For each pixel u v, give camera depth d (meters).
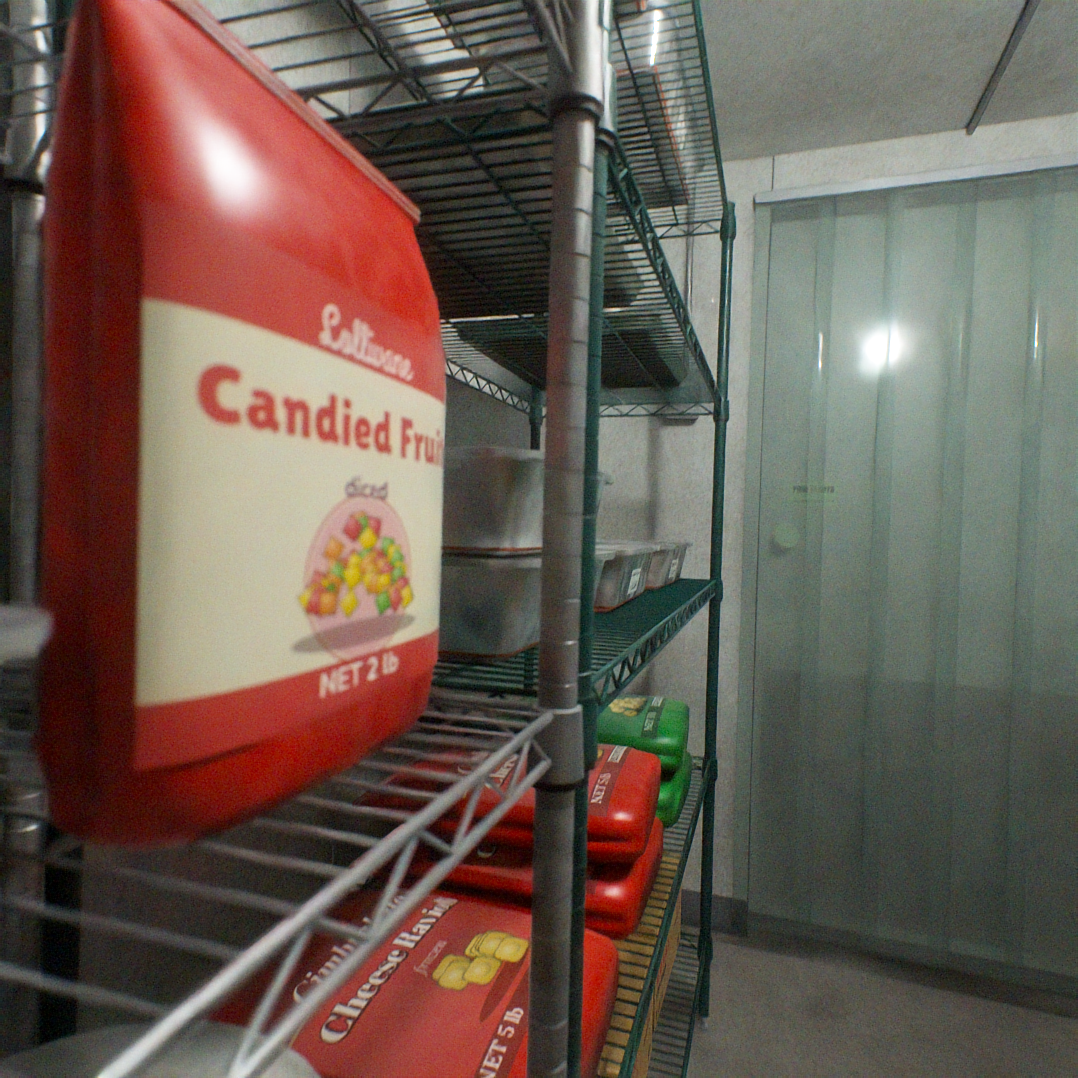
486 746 0.357
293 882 0.948
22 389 0.559
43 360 0.229
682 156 1.337
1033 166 1.741
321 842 1.004
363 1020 0.616
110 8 0.221
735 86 1.657
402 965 0.685
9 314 0.580
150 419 0.219
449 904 0.803
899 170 1.855
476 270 0.828
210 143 0.236
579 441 0.429
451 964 0.688
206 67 0.251
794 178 1.932
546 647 0.431
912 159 1.846
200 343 0.228
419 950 0.709
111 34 0.219
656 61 1.099
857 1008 1.714
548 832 0.430
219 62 0.265
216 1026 0.437
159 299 0.219
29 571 0.563
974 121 1.748
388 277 0.330
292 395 0.261
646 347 1.156
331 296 0.281
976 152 1.803
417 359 0.350
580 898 0.468
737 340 1.979
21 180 0.553
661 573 1.263
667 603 1.060
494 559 0.541
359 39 1.032
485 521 0.553
